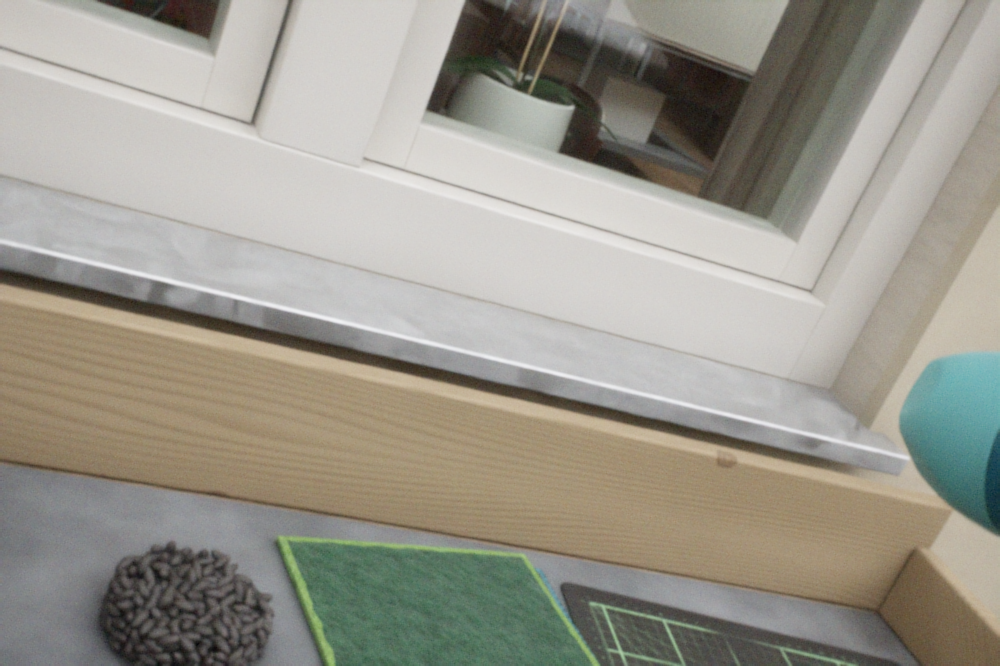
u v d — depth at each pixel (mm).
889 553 1024
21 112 861
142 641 650
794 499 968
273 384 797
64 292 856
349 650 723
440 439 852
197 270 861
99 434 780
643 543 947
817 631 981
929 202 1105
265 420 808
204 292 840
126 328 752
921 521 1016
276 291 881
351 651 723
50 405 762
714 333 1109
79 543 729
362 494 856
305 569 777
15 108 859
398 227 977
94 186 898
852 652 967
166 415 787
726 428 1020
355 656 720
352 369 814
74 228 846
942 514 1019
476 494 882
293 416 812
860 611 1042
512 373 938
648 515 936
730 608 959
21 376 749
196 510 802
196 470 811
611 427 895
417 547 850
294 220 951
